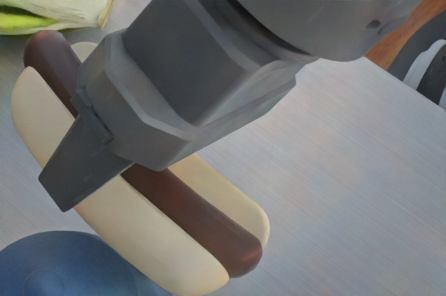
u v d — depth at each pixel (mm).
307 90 665
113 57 414
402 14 393
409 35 1798
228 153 640
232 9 403
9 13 715
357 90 662
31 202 629
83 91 417
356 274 582
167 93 414
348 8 378
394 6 383
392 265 584
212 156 640
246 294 580
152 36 414
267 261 592
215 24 399
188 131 411
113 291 477
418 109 648
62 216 622
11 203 630
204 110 409
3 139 660
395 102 653
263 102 458
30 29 689
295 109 657
